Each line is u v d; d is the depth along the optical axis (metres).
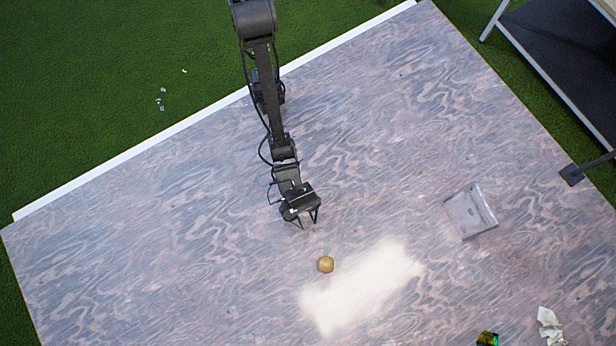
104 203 1.236
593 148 2.115
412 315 1.129
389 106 1.344
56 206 1.233
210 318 1.128
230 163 1.279
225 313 1.132
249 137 1.308
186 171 1.270
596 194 1.243
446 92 1.361
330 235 1.204
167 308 1.136
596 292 1.147
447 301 1.141
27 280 1.161
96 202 1.238
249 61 2.291
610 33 2.080
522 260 1.178
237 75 2.261
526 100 2.208
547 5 2.138
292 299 1.144
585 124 1.951
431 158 1.283
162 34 2.354
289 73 1.386
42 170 2.079
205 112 1.341
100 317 1.128
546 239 1.198
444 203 1.220
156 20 2.387
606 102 1.946
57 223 1.216
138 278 1.163
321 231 1.208
